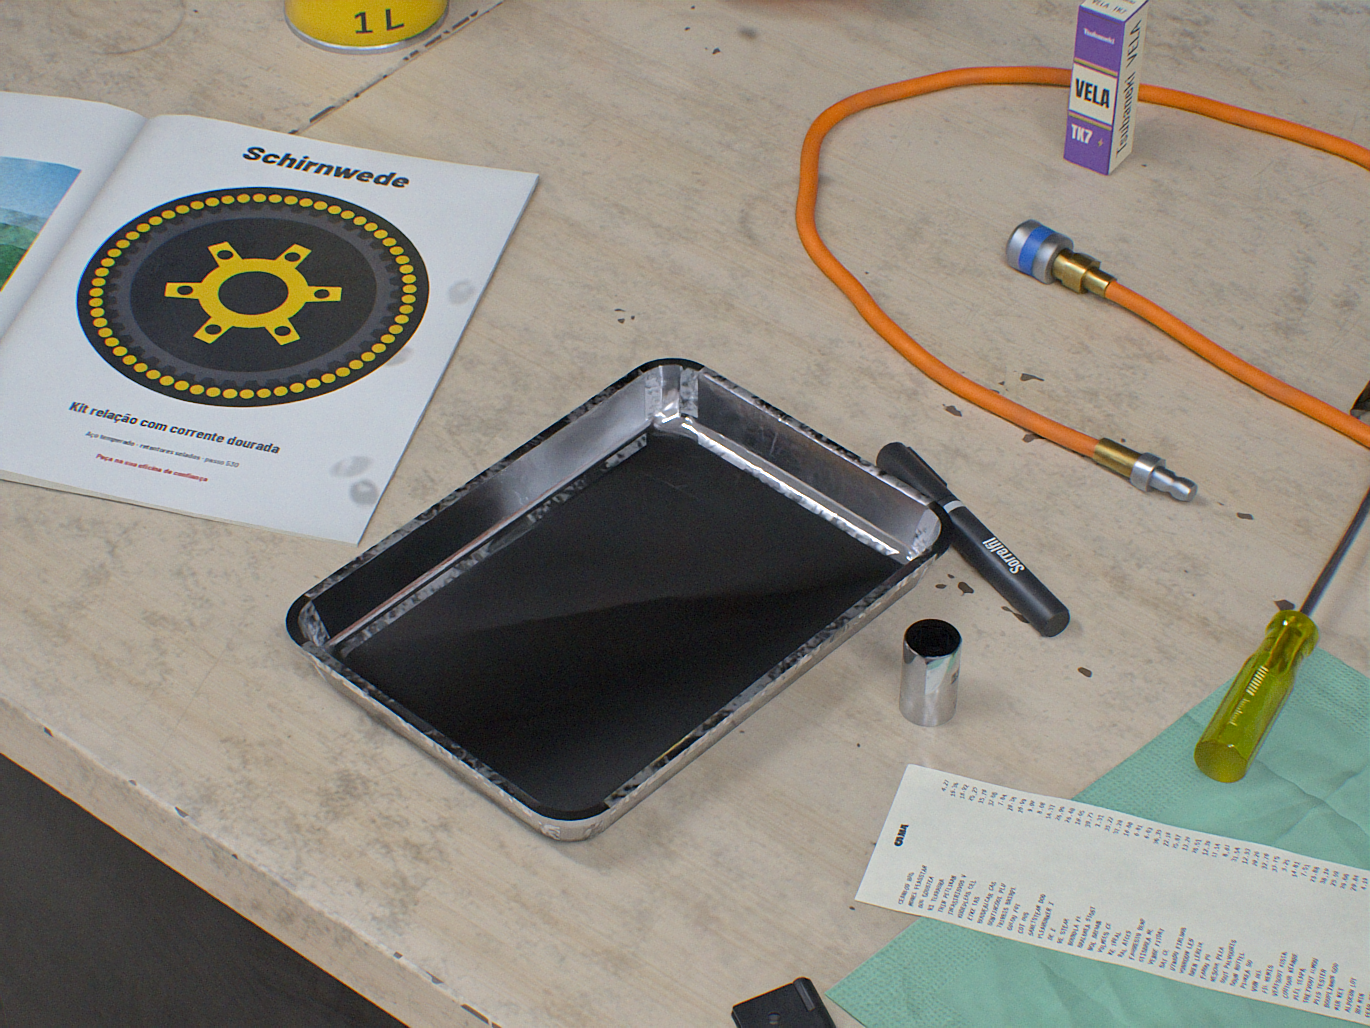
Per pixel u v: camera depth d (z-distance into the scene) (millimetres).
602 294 1550
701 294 1550
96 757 1321
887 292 1551
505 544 1415
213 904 1366
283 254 1566
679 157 1633
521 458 1416
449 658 1362
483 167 1619
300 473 1448
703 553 1411
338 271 1557
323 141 1635
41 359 1500
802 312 1540
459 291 1545
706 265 1567
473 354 1515
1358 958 1240
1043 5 1739
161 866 1379
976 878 1271
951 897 1264
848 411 1486
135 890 1409
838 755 1323
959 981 1232
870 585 1396
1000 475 1453
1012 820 1295
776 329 1530
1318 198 1610
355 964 1266
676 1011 1223
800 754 1324
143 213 1584
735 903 1264
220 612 1385
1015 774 1316
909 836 1289
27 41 1711
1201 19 1730
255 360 1506
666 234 1585
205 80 1683
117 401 1481
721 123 1655
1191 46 1710
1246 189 1615
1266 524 1429
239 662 1362
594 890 1268
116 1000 1486
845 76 1687
